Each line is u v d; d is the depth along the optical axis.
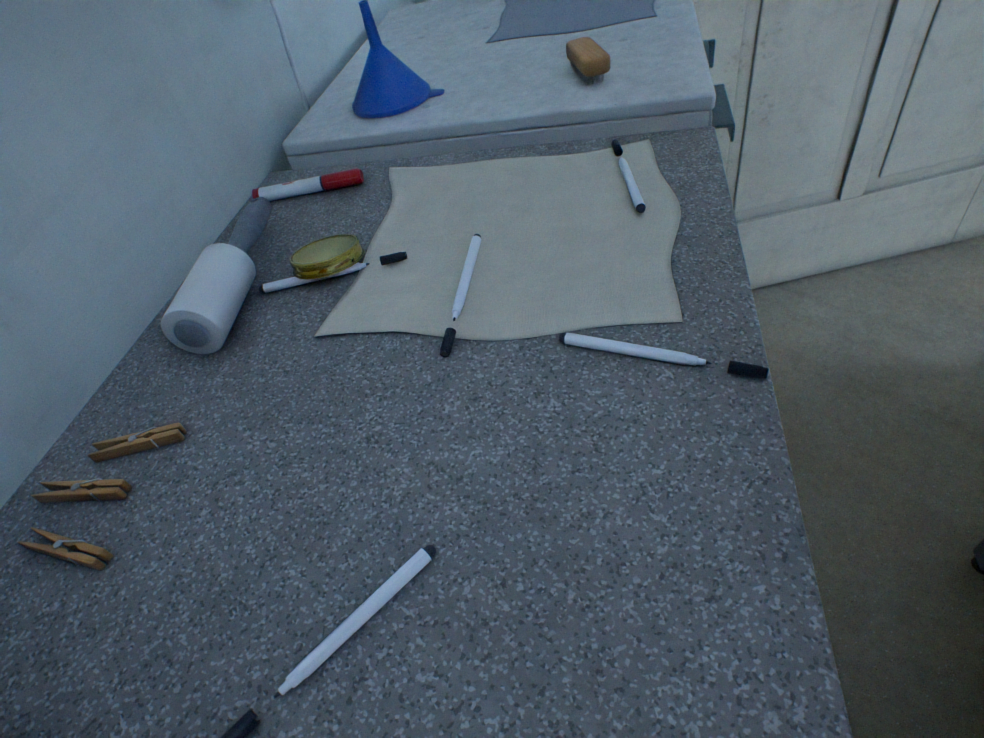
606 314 0.466
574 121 0.726
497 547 0.347
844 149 1.405
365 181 0.702
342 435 0.429
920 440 1.268
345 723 0.295
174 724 0.310
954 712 0.939
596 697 0.283
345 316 0.524
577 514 0.352
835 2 1.163
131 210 0.625
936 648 1.002
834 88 1.287
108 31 0.602
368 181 0.700
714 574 0.314
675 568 0.320
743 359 0.411
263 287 0.568
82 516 0.420
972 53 1.280
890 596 1.068
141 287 0.637
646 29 0.855
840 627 1.048
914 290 1.567
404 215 0.628
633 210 0.559
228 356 0.517
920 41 1.250
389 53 0.790
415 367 0.465
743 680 0.277
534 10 1.009
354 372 0.473
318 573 0.356
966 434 1.259
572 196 0.596
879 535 1.146
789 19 1.171
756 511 0.333
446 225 0.600
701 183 0.572
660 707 0.276
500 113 0.743
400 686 0.303
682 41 0.800
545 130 0.740
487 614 0.321
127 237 0.620
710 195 0.555
